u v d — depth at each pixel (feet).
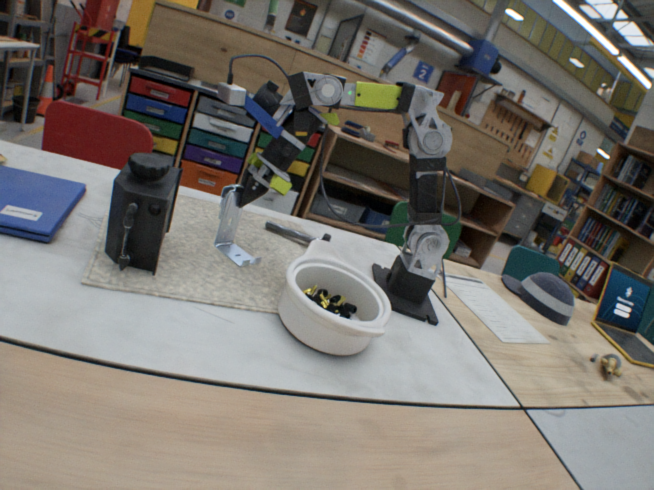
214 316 1.676
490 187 8.950
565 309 3.316
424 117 2.031
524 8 39.803
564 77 17.508
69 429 0.938
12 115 9.815
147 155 1.706
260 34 6.784
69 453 0.876
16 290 1.295
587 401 2.184
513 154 19.051
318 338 1.676
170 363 1.334
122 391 1.140
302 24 14.392
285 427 1.275
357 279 2.044
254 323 1.742
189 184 6.650
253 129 6.674
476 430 1.598
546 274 3.533
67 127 3.392
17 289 1.302
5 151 2.284
